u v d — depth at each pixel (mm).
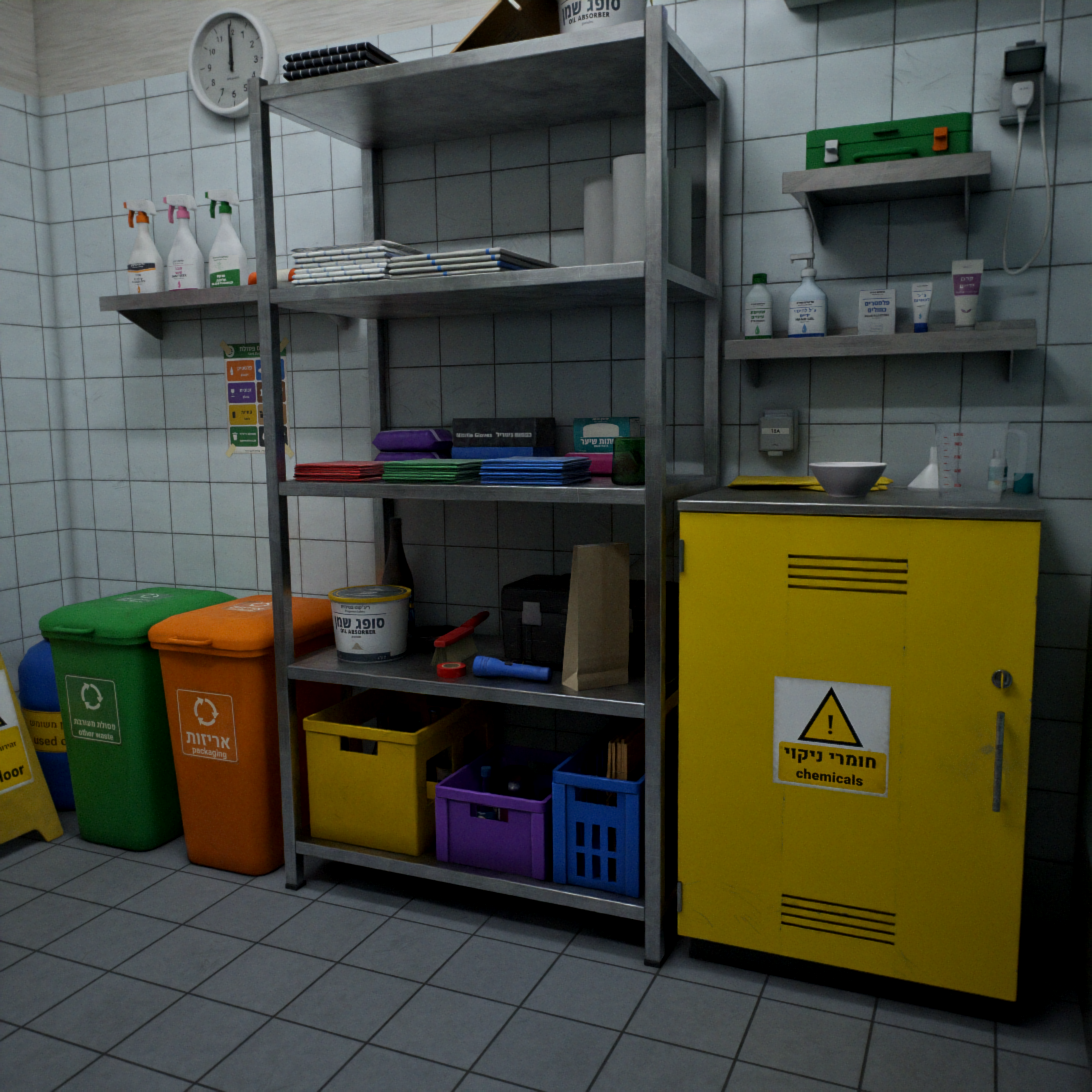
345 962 2029
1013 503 1710
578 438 2284
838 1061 1701
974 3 1962
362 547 2686
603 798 2329
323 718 2369
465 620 2588
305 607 2511
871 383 2124
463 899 2286
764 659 1840
